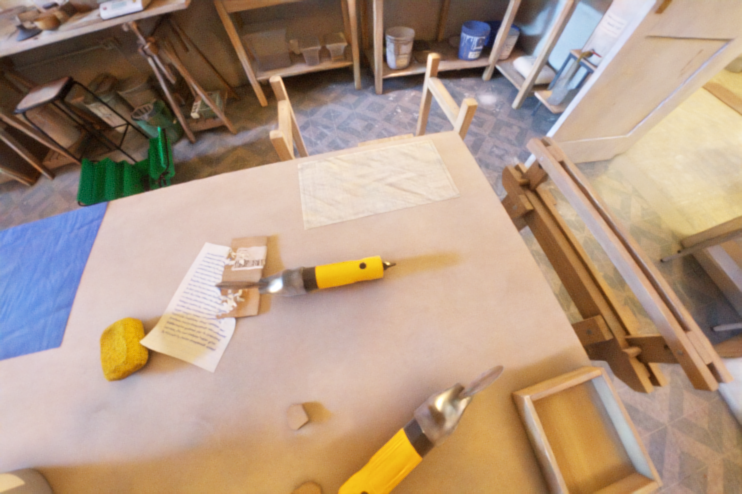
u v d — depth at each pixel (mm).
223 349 338
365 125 1854
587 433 277
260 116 1946
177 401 307
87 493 257
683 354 349
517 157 1671
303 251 410
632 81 1055
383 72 1938
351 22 1613
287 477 271
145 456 278
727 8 760
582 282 522
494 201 453
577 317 1152
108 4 1038
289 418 293
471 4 2015
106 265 405
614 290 1210
